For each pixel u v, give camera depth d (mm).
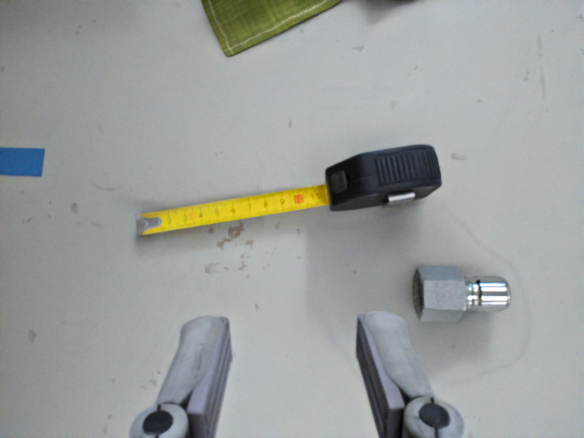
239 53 275
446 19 269
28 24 289
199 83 274
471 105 260
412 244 252
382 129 262
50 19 288
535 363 239
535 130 256
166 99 275
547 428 234
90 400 253
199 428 91
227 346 119
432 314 225
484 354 241
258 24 275
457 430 82
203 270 259
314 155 263
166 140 271
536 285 244
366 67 268
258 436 244
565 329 240
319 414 243
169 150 270
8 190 274
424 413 85
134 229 265
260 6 274
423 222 253
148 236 264
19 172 275
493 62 263
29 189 273
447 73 264
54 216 270
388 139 261
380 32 270
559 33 262
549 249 246
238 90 272
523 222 249
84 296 262
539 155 254
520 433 234
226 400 248
